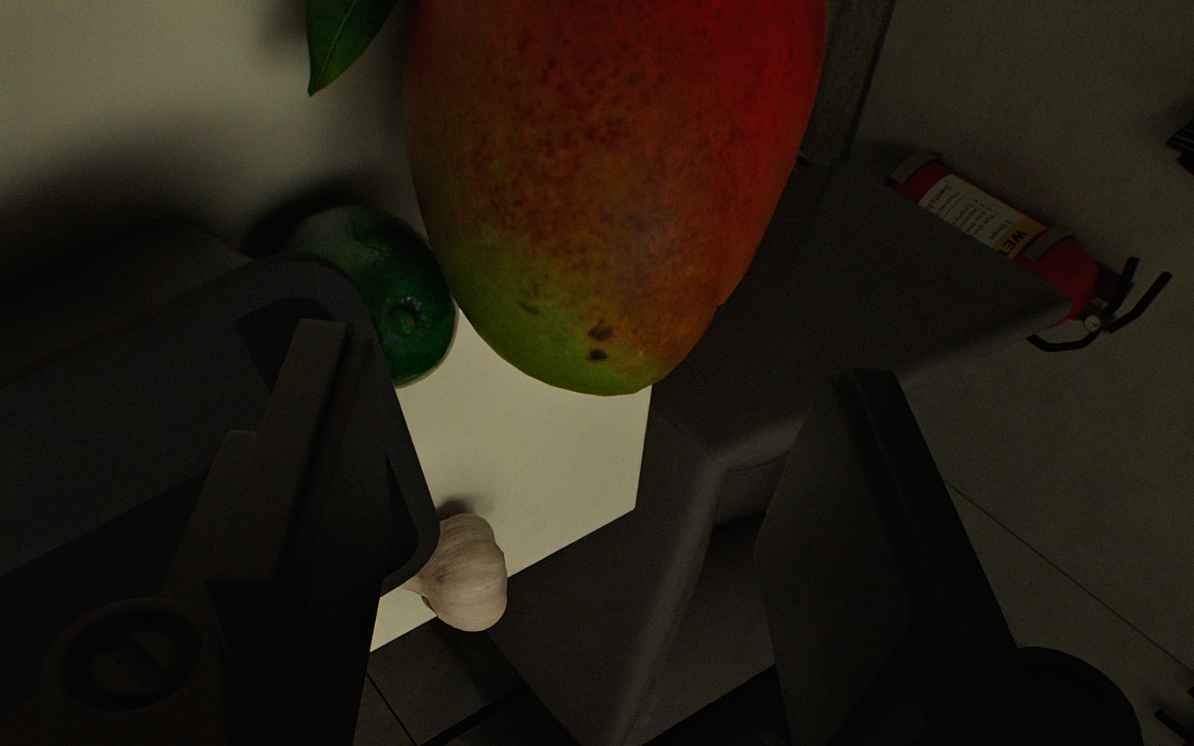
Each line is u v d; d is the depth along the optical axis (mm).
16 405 164
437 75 185
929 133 1381
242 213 236
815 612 88
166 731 54
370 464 89
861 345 923
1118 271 1249
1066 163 1234
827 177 1191
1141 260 1217
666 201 187
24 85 187
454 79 182
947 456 1684
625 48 172
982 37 1242
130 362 172
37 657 264
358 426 81
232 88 212
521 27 173
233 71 209
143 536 281
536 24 172
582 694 1237
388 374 216
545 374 222
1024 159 1279
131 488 278
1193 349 1219
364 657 91
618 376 219
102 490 272
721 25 176
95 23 186
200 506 76
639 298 199
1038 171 1272
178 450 278
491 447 377
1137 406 1325
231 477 78
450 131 187
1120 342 1298
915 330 960
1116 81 1133
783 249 1033
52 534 272
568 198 183
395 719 1637
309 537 65
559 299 197
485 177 186
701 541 909
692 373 845
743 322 914
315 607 67
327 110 229
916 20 1308
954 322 985
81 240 216
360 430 82
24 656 263
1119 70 1124
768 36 182
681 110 178
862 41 1394
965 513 1719
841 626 81
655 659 1089
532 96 175
